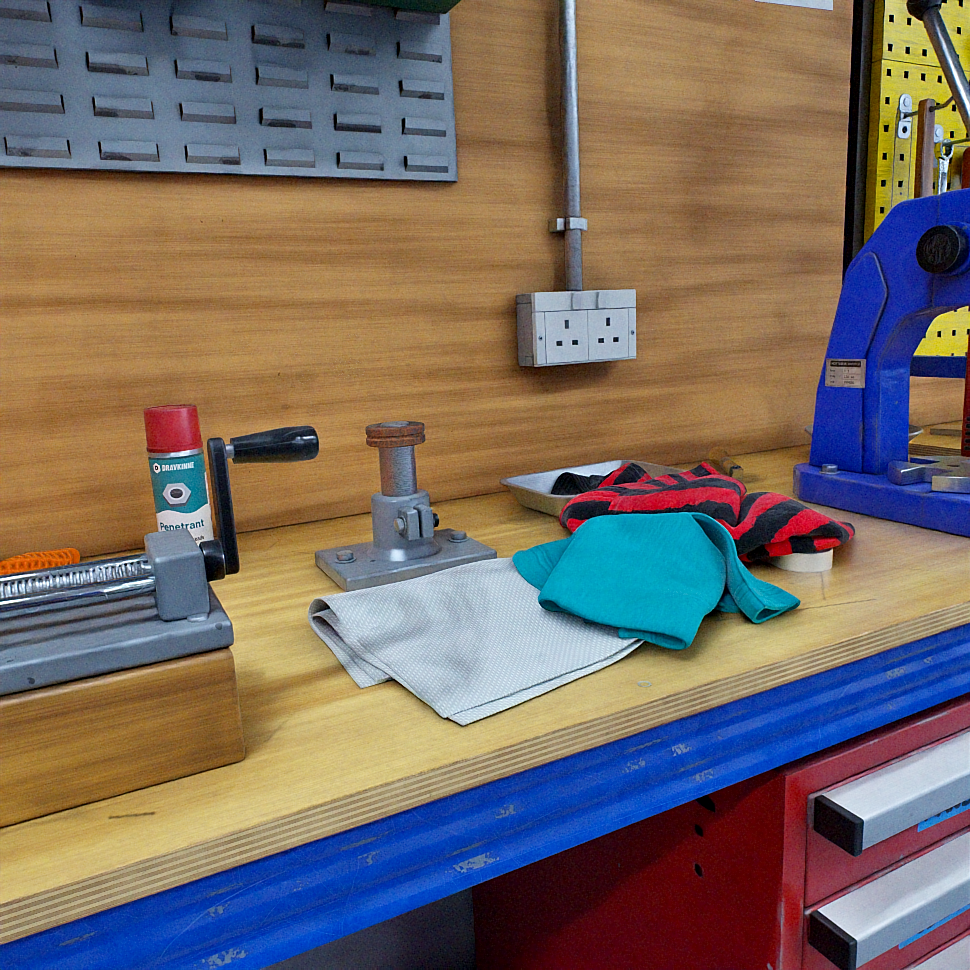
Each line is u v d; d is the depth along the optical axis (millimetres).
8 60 700
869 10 1160
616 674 485
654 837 694
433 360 941
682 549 586
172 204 790
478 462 990
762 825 571
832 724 540
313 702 468
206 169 787
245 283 833
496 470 1003
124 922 342
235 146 791
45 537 786
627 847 736
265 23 790
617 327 994
